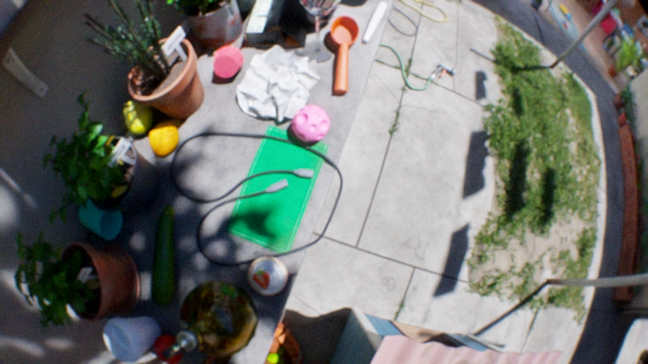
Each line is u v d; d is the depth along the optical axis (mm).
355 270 1293
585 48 1841
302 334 1220
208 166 521
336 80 539
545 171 1393
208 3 465
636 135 1278
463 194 1379
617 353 882
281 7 521
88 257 367
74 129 377
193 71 437
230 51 512
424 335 1150
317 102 551
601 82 1715
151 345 393
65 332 379
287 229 491
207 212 494
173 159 517
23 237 261
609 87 1725
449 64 1571
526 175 1381
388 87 1515
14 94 175
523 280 1261
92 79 378
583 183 1401
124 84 483
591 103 1557
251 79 539
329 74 567
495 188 1386
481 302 1245
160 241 449
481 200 1372
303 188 508
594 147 1481
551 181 1400
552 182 1390
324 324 1233
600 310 1140
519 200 1361
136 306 453
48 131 302
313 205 505
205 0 423
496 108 1507
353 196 1373
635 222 1070
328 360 1188
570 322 1158
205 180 514
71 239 429
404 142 1439
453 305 1247
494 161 1423
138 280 446
